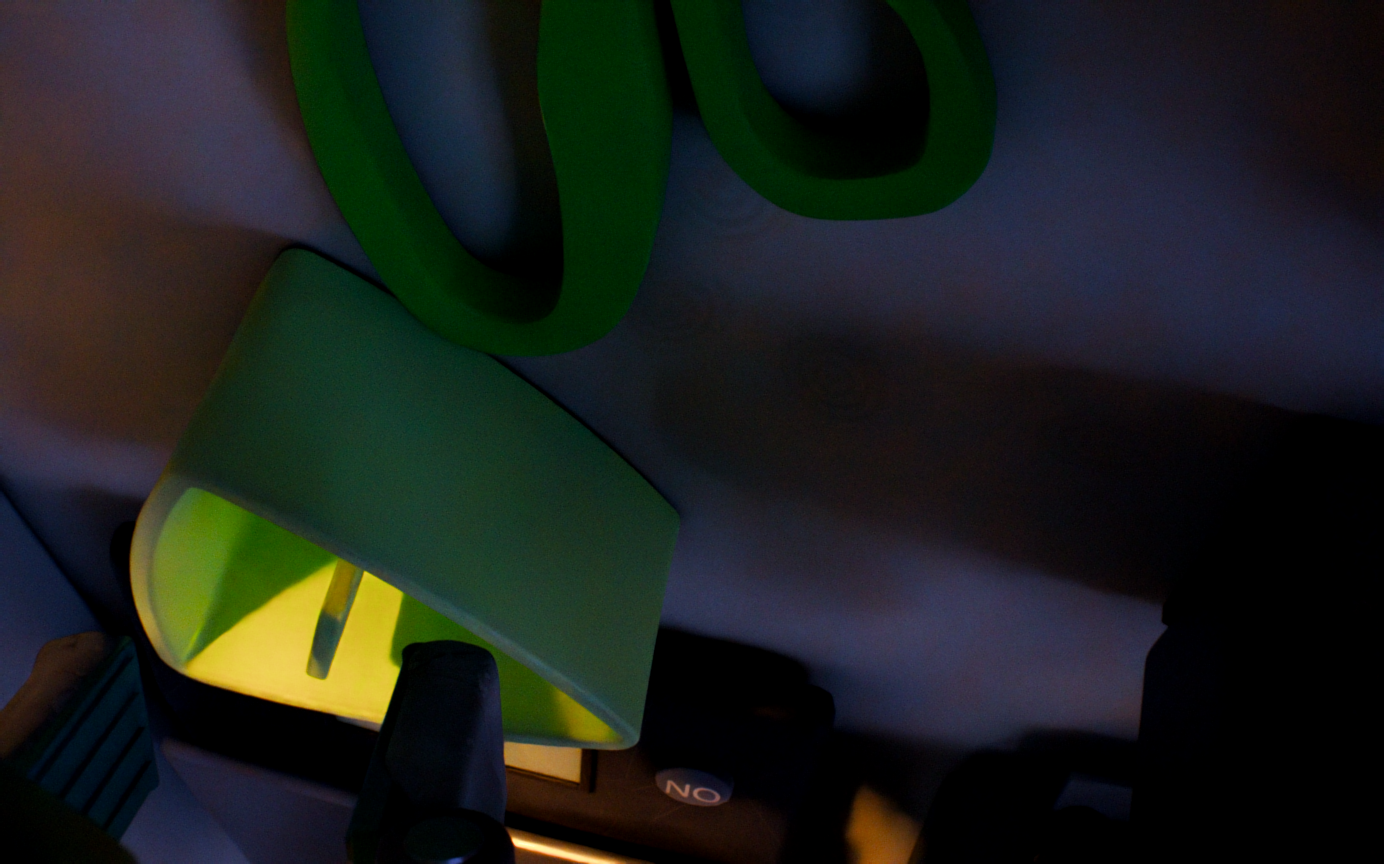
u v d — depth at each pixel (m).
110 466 0.329
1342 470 0.210
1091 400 0.224
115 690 0.195
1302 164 0.174
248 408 0.220
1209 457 0.229
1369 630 0.196
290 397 0.225
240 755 0.384
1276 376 0.209
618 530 0.264
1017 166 0.187
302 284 0.233
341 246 0.236
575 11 0.166
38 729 0.178
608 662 0.255
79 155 0.231
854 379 0.234
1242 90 0.167
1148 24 0.162
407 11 0.188
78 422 0.314
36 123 0.226
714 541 0.291
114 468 0.329
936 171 0.177
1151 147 0.178
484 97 0.199
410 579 0.226
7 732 0.177
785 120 0.185
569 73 0.175
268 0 0.192
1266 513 0.218
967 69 0.163
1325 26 0.156
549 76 0.176
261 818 0.417
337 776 0.402
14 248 0.259
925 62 0.163
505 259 0.229
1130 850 0.246
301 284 0.233
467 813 0.162
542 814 0.384
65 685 0.188
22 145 0.232
